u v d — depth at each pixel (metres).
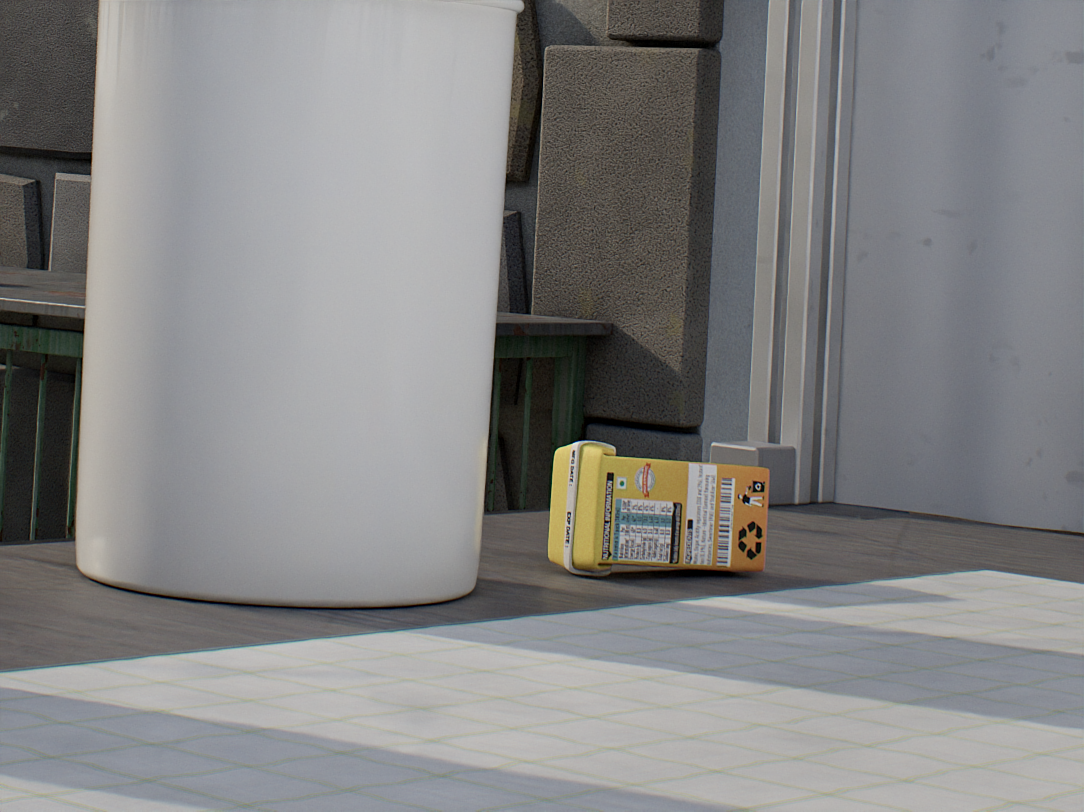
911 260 1.987
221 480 1.400
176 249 1.414
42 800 0.956
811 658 1.330
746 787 1.037
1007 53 1.950
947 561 1.716
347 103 1.405
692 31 2.950
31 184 3.550
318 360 1.400
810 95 1.986
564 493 1.574
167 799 0.967
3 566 1.487
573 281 3.020
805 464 1.978
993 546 1.802
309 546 1.397
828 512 1.942
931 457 1.970
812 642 1.377
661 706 1.188
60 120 3.517
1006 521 1.924
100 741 1.056
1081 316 1.911
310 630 1.337
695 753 1.094
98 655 1.241
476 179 1.445
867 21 2.017
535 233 3.056
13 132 3.566
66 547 1.570
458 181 1.434
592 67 3.023
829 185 2.002
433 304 1.424
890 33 2.007
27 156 3.570
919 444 1.975
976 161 1.964
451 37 1.429
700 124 2.942
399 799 0.987
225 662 1.235
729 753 1.098
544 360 3.035
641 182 2.976
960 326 1.963
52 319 3.501
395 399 1.412
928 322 1.978
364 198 1.406
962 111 1.975
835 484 2.006
